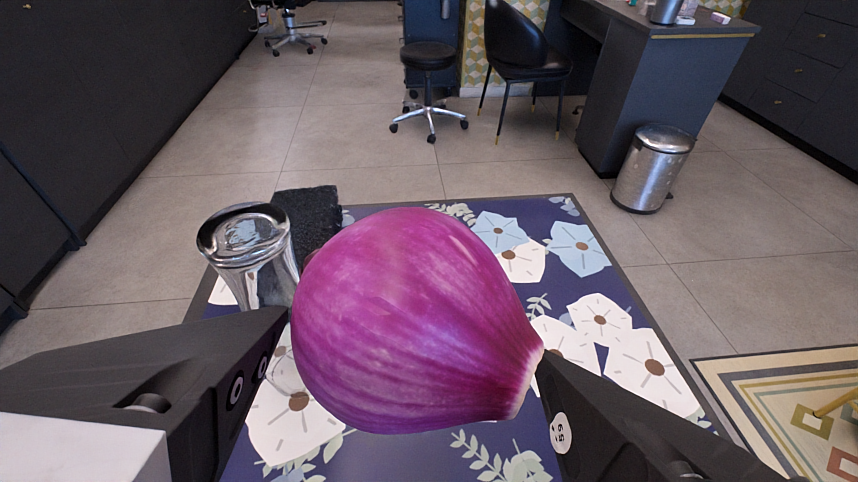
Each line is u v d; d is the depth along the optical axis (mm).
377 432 105
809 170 2184
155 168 2131
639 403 98
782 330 1376
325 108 2740
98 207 1725
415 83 2770
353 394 92
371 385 90
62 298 1451
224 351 80
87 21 1731
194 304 447
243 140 2379
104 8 1841
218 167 2145
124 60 1957
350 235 102
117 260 1602
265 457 327
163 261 1600
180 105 2451
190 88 2587
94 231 1736
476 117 2655
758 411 1154
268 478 315
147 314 1401
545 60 2025
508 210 584
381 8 5099
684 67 1684
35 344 1304
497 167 2174
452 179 2079
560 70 2097
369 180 2064
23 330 1345
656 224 1812
